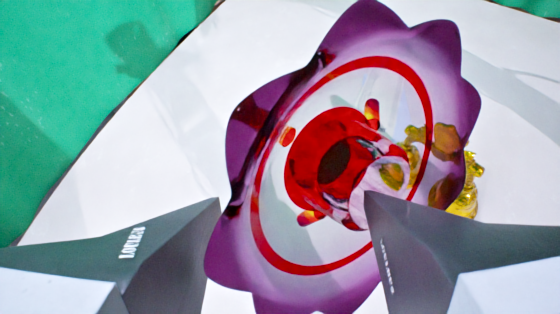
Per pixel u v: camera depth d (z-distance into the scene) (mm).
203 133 557
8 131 437
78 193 532
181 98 617
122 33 577
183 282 65
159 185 511
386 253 74
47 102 490
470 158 327
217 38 711
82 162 572
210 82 628
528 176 412
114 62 594
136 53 626
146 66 662
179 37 735
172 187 505
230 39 699
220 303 394
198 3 729
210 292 404
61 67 498
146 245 56
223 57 666
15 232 489
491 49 565
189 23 739
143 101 634
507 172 423
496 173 425
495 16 622
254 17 735
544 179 404
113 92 621
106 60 576
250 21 727
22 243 491
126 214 491
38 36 435
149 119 601
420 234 55
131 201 503
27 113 460
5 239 481
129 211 493
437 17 640
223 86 615
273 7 747
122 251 52
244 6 772
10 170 461
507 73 525
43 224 507
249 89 598
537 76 510
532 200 391
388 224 72
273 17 721
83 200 521
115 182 530
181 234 67
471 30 603
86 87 563
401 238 62
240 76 623
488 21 614
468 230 54
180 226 69
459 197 369
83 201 520
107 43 562
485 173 429
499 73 528
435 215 66
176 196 494
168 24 684
